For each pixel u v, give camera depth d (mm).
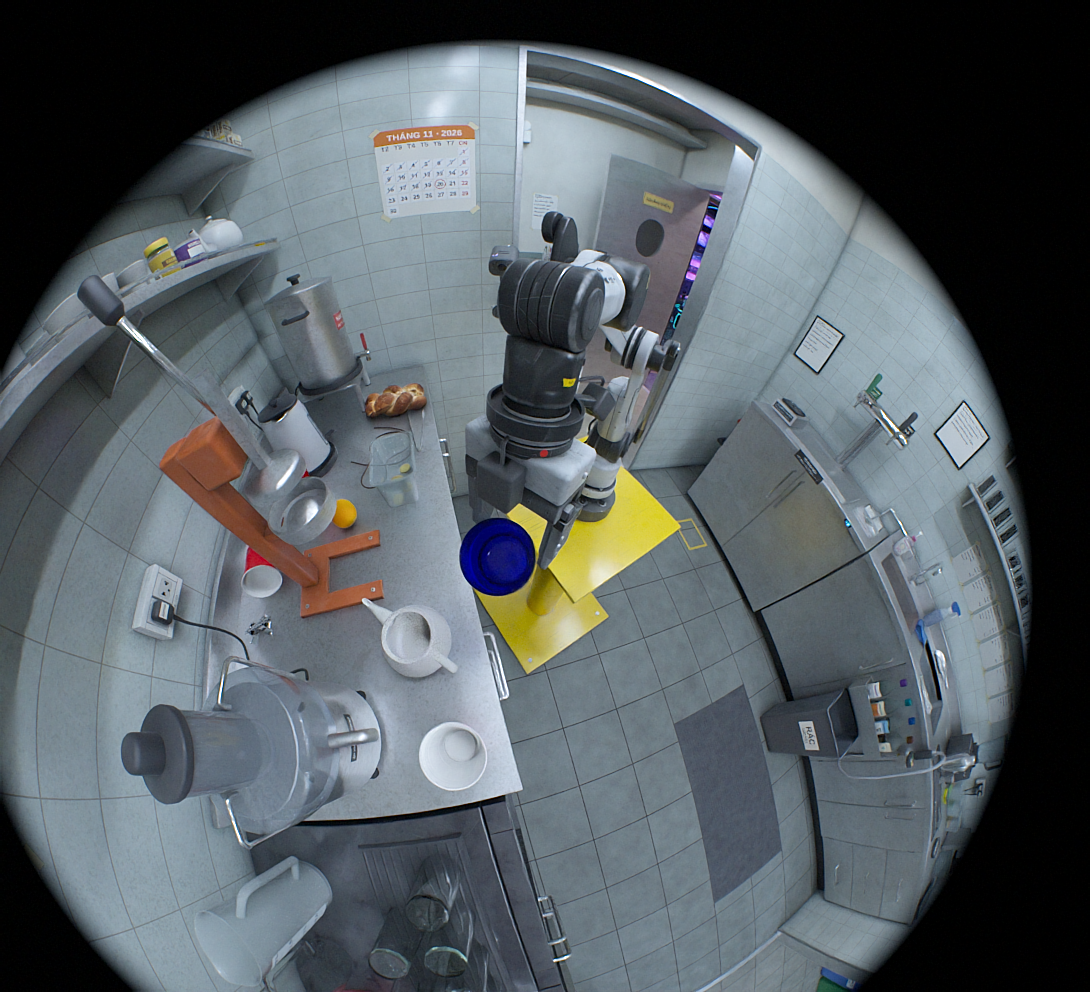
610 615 1483
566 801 1108
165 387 302
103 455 189
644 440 1667
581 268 86
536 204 1076
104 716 164
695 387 1284
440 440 893
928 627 489
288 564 453
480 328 886
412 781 417
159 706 143
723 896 787
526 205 1082
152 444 298
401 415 807
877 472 708
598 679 1346
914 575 557
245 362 578
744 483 1295
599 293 96
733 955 561
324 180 261
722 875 848
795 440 901
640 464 1904
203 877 199
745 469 1257
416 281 664
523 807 1100
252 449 254
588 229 1267
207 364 417
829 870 577
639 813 1063
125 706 207
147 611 274
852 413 741
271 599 548
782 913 618
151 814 176
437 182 367
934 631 451
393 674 493
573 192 977
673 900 832
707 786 1082
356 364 742
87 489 167
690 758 1153
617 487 779
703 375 1202
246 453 255
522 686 1335
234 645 493
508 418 155
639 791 1109
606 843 1010
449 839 371
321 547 586
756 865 832
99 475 188
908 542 569
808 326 742
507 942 289
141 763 100
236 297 454
